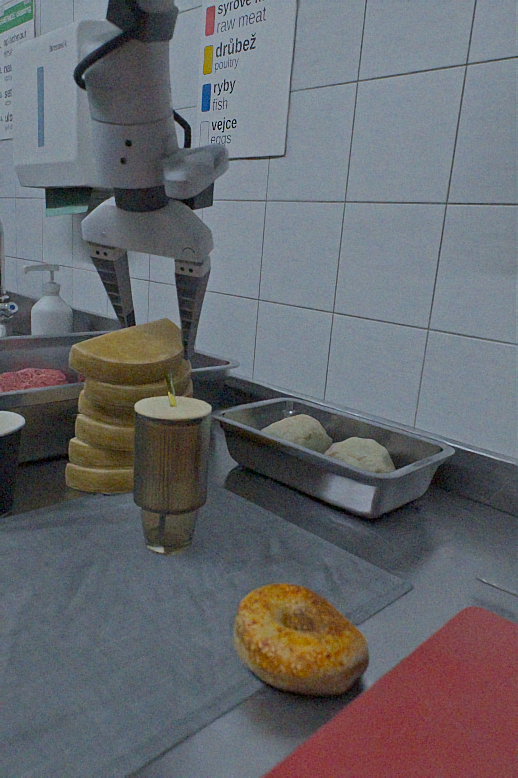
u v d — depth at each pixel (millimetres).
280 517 617
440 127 709
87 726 340
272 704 368
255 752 332
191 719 350
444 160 710
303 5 828
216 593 476
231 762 325
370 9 755
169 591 474
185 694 369
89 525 569
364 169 790
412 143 737
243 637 387
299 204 875
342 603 476
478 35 664
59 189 1223
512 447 693
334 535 589
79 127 1052
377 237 788
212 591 479
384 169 769
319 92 826
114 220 560
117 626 428
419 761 298
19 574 481
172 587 480
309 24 825
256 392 938
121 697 363
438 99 706
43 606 443
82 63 456
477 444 723
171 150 513
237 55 921
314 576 512
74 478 643
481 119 673
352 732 313
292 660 363
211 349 1056
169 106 499
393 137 754
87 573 490
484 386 708
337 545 570
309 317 887
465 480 703
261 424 797
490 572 542
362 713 326
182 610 452
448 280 724
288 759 293
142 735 336
